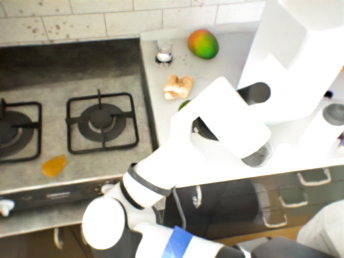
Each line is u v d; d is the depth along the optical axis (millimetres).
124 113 1083
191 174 981
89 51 1270
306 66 858
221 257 468
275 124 1089
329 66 905
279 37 867
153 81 1168
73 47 1242
